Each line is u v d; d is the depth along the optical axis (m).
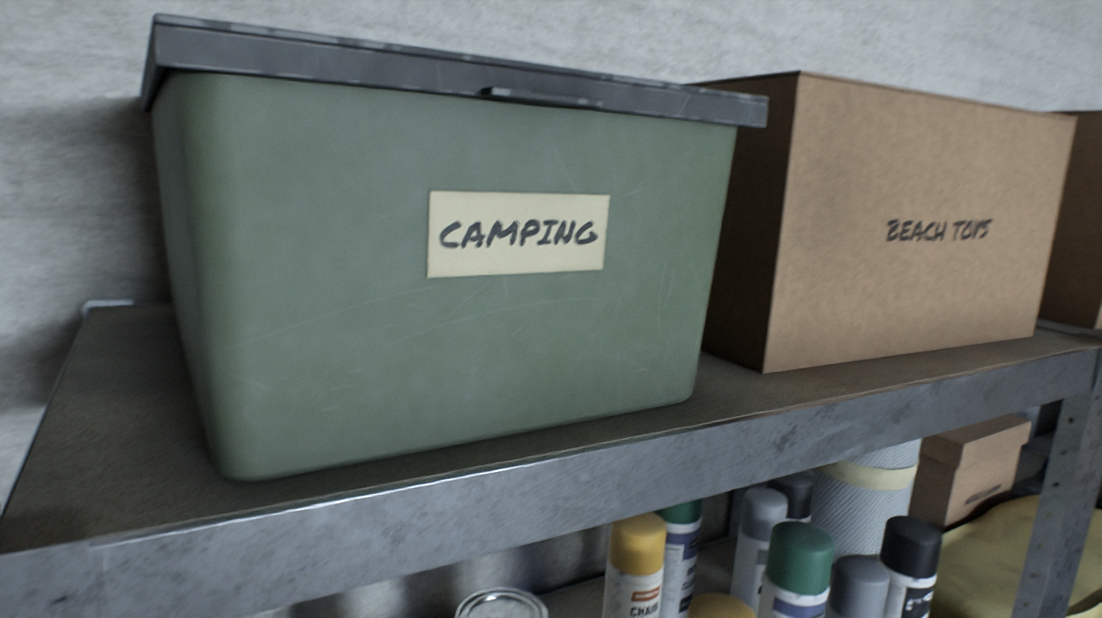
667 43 0.862
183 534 0.258
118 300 0.613
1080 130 0.722
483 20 0.737
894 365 0.541
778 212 0.477
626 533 0.744
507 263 0.330
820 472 1.044
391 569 0.307
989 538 1.062
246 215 0.264
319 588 0.291
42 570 0.234
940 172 0.546
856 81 0.479
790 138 0.464
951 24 1.141
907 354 0.578
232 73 0.249
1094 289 0.722
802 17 0.967
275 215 0.269
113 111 0.590
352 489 0.296
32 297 0.589
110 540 0.248
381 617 0.835
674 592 0.813
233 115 0.252
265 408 0.287
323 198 0.278
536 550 0.935
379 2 0.680
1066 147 0.628
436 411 0.331
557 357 0.362
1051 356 0.598
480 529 0.326
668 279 0.390
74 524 0.256
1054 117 0.610
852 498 1.010
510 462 0.333
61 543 0.243
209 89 0.247
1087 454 0.676
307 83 0.263
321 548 0.288
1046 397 0.605
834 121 0.477
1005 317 0.640
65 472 0.296
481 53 0.744
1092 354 0.637
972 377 0.529
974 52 1.190
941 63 1.150
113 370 0.434
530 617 0.723
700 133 0.374
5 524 0.253
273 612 0.764
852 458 1.000
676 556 0.802
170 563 0.258
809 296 0.504
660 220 0.375
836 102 0.474
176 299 0.483
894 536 0.791
